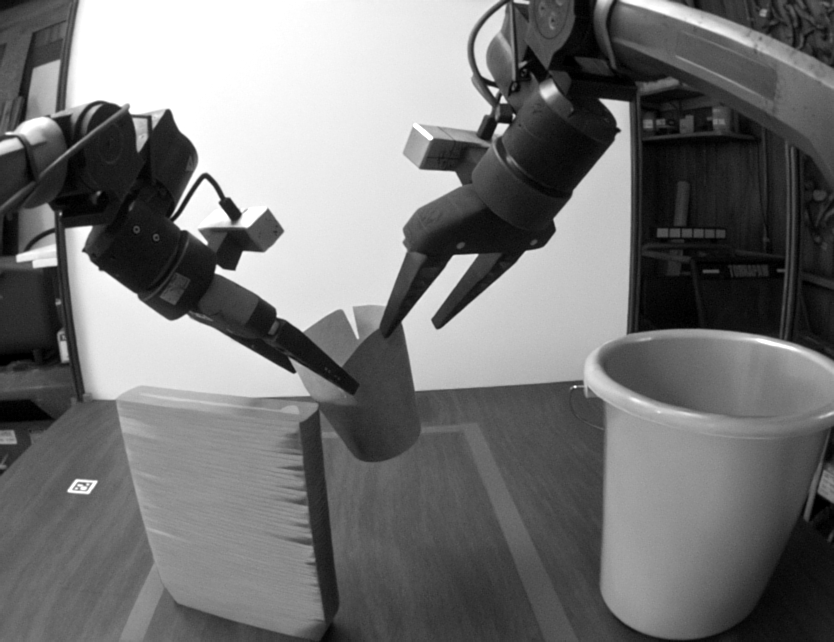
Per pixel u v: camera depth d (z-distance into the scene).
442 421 1.100
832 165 0.142
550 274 1.237
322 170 1.145
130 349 1.181
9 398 1.515
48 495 0.763
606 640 0.512
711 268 1.881
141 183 0.386
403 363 0.539
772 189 2.339
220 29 1.057
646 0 0.227
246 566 0.524
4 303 1.533
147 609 0.548
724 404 0.632
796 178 0.624
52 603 0.509
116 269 0.371
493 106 0.363
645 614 0.496
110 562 0.625
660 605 0.481
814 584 0.504
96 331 1.164
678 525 0.452
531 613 0.571
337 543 0.715
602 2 0.253
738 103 0.186
